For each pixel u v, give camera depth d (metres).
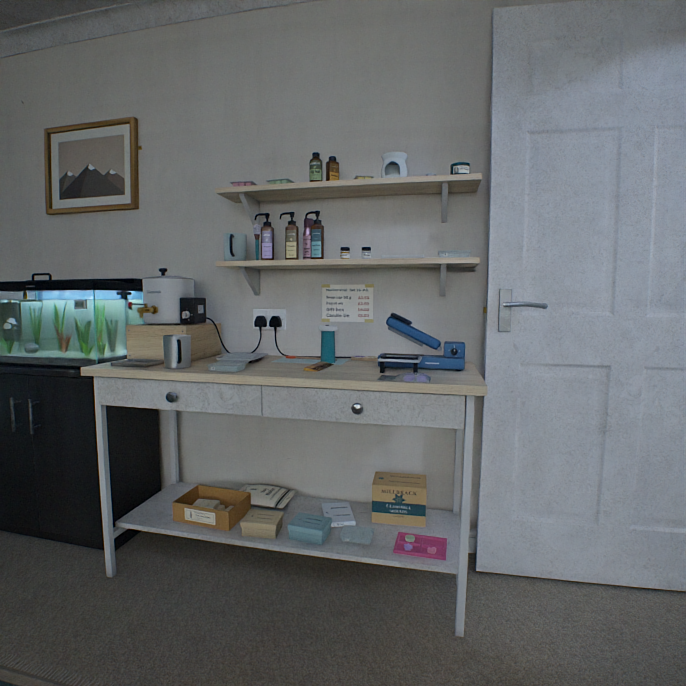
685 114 1.326
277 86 1.755
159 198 1.913
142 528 1.574
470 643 1.256
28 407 1.693
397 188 1.584
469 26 1.578
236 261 1.663
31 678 1.096
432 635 1.291
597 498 1.490
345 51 1.684
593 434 1.474
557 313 1.467
